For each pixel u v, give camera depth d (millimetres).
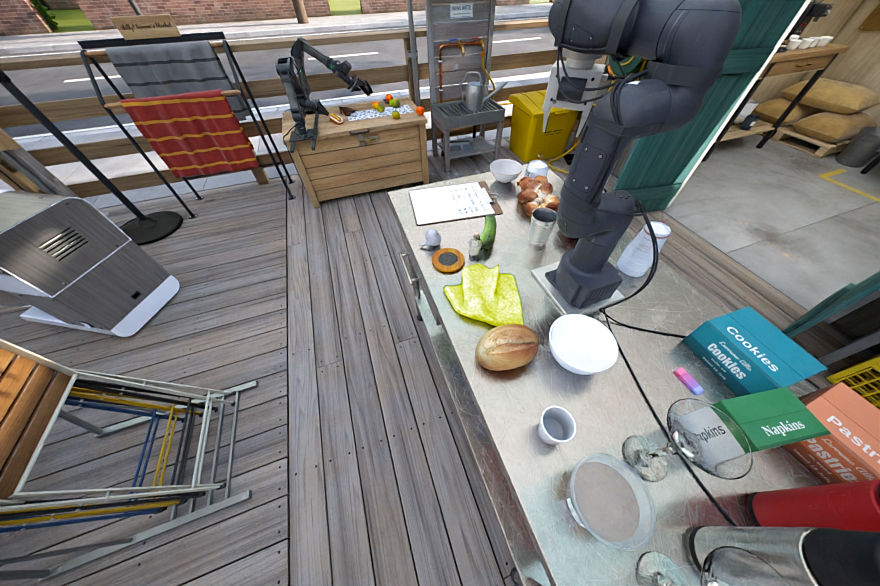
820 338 1657
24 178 2210
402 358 1592
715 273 1987
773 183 2735
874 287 1154
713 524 471
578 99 597
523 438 556
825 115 3025
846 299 1263
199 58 1968
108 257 1521
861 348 1343
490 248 911
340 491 1202
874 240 2196
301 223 2390
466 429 1133
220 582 1031
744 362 574
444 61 2542
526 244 922
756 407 466
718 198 2579
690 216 2410
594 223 558
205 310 1816
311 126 2215
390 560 1064
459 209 1042
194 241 2252
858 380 1491
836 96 2953
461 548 1084
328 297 1877
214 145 2194
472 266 834
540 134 2825
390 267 2050
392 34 2311
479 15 2394
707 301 768
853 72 3167
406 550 1082
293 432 1350
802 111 3224
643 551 451
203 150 2168
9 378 824
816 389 613
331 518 1144
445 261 862
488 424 573
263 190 2726
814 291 1876
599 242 638
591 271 705
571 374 639
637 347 681
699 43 378
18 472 790
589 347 661
